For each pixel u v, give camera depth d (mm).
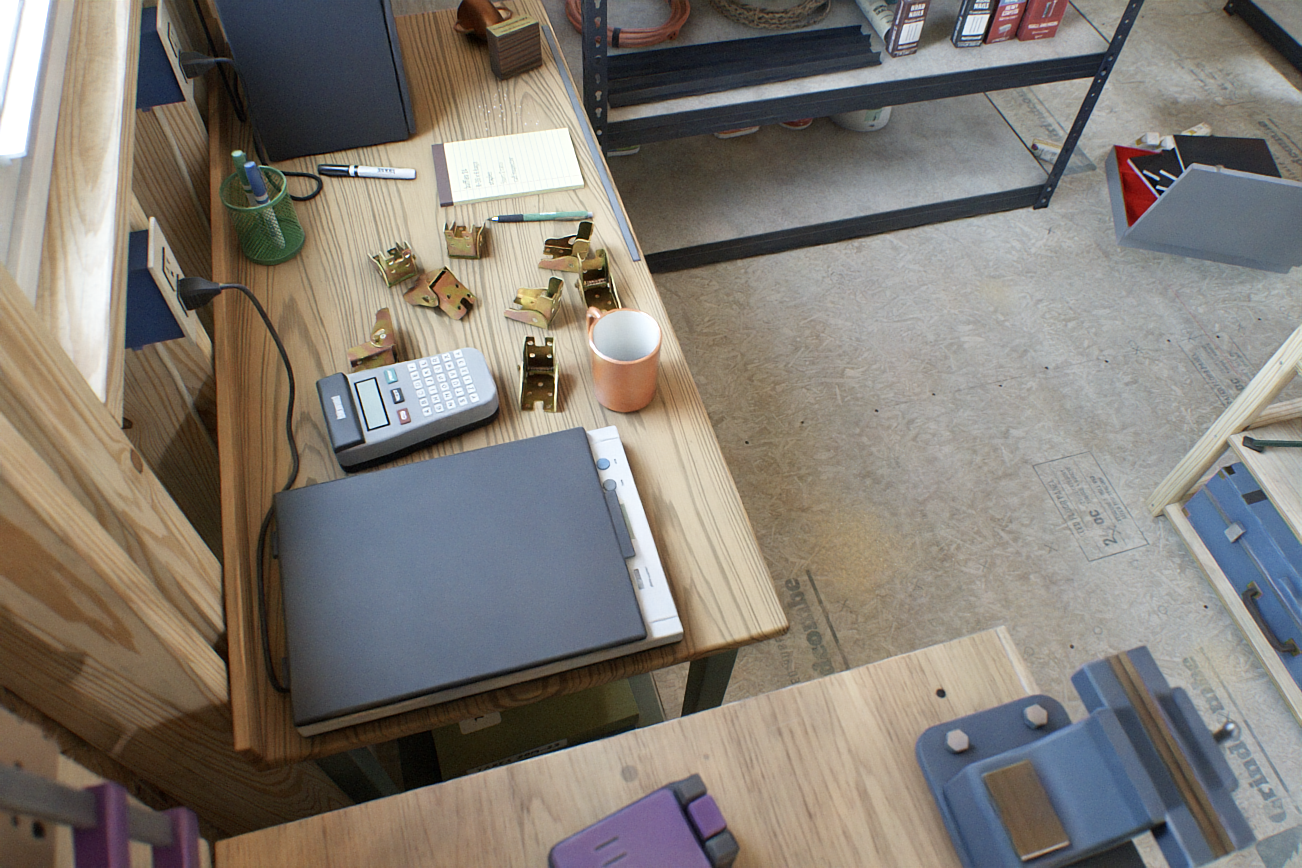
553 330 1175
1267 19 2887
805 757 730
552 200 1308
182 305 938
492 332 1170
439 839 687
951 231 2372
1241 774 1620
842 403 2054
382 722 894
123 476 728
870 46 2014
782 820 703
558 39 2001
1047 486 1950
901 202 2308
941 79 1986
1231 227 2179
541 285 1217
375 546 948
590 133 1388
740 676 1700
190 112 1249
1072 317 2221
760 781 719
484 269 1230
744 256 2269
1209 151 2295
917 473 1958
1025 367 2129
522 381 1106
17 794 367
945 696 761
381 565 937
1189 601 1809
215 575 914
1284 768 1627
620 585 933
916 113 2512
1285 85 2808
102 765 882
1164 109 2705
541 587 929
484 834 691
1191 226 2210
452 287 1168
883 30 2006
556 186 1313
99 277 791
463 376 1074
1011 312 2223
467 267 1231
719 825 638
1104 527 1898
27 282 749
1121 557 1860
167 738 899
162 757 932
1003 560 1849
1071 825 633
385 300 1195
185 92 1159
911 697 760
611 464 1029
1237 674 1726
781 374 2093
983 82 2027
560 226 1280
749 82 1921
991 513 1909
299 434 1076
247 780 1047
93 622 696
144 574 726
